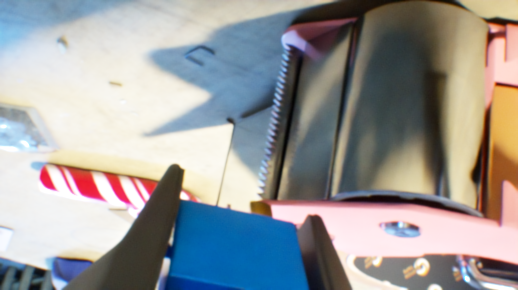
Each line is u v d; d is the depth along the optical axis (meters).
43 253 0.586
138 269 0.089
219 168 0.315
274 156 0.179
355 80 0.167
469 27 0.165
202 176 0.329
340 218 0.165
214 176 0.327
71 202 0.414
